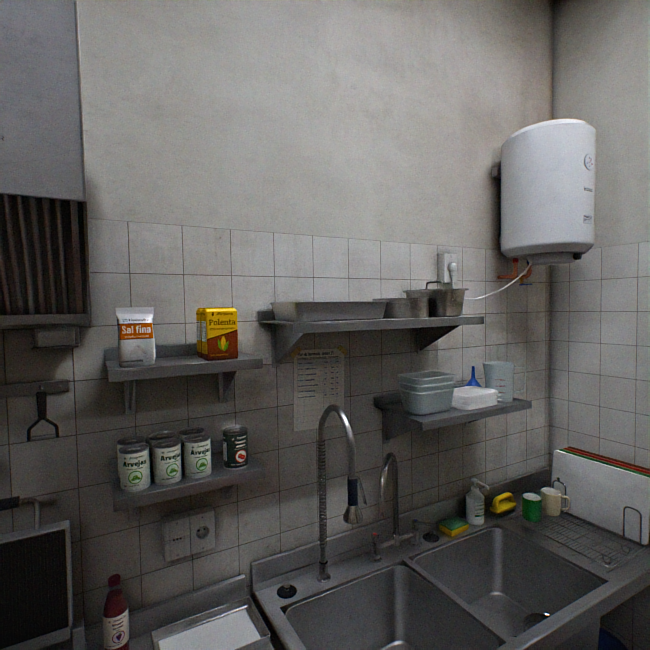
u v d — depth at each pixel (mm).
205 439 1169
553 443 2214
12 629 984
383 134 1649
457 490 1912
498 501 1912
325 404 1559
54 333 1066
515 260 1905
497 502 1909
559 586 1614
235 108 1361
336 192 1554
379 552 1600
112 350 1205
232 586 1388
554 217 1667
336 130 1545
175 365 1093
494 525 1859
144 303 1248
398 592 1584
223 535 1388
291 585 1456
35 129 492
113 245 1203
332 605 1452
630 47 1841
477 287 1933
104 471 1211
